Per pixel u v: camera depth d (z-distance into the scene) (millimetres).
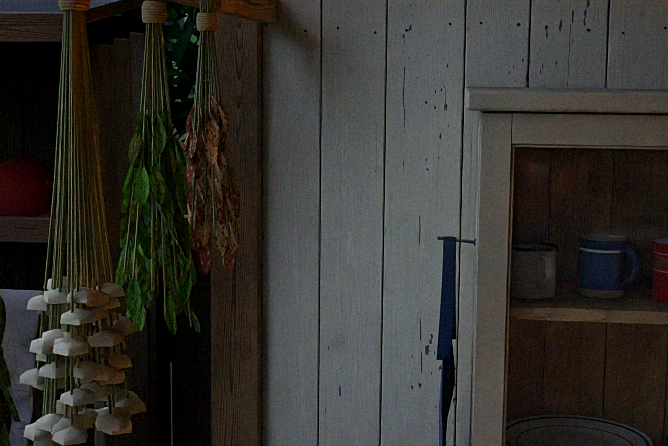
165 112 979
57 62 2096
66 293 777
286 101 1973
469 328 1990
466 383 2004
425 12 1925
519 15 1908
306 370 2035
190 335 2250
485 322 1686
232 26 1936
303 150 1981
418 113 1950
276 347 2035
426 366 2008
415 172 1964
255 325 2003
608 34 1901
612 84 1906
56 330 777
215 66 1175
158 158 973
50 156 2122
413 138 1956
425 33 1930
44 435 780
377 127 1961
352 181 1979
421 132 1953
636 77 1900
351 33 1944
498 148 1649
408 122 1954
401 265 1989
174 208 989
